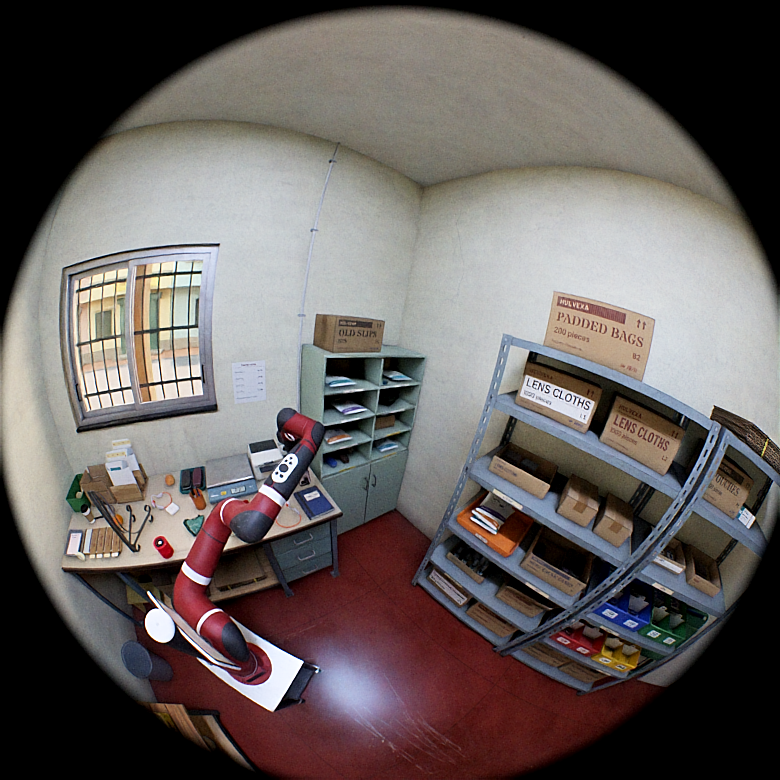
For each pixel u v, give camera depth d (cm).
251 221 82.9
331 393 121.8
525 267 101.4
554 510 74.4
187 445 102.9
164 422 88.9
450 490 164.5
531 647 69.2
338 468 148.5
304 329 132.9
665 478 37.6
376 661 78.7
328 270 126.4
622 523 50.8
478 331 132.5
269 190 78.8
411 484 197.6
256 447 131.0
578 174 55.3
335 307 140.6
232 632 29.7
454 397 153.3
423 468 183.9
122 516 50.4
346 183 102.8
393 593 132.2
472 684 59.9
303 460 68.2
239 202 72.4
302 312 125.5
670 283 42.0
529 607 78.9
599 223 61.1
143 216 37.7
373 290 153.4
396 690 58.7
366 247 135.0
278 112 40.8
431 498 180.7
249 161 60.3
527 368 79.4
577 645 45.9
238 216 76.6
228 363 108.5
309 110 45.4
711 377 32.1
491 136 59.3
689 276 31.1
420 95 37.7
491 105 35.1
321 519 103.8
